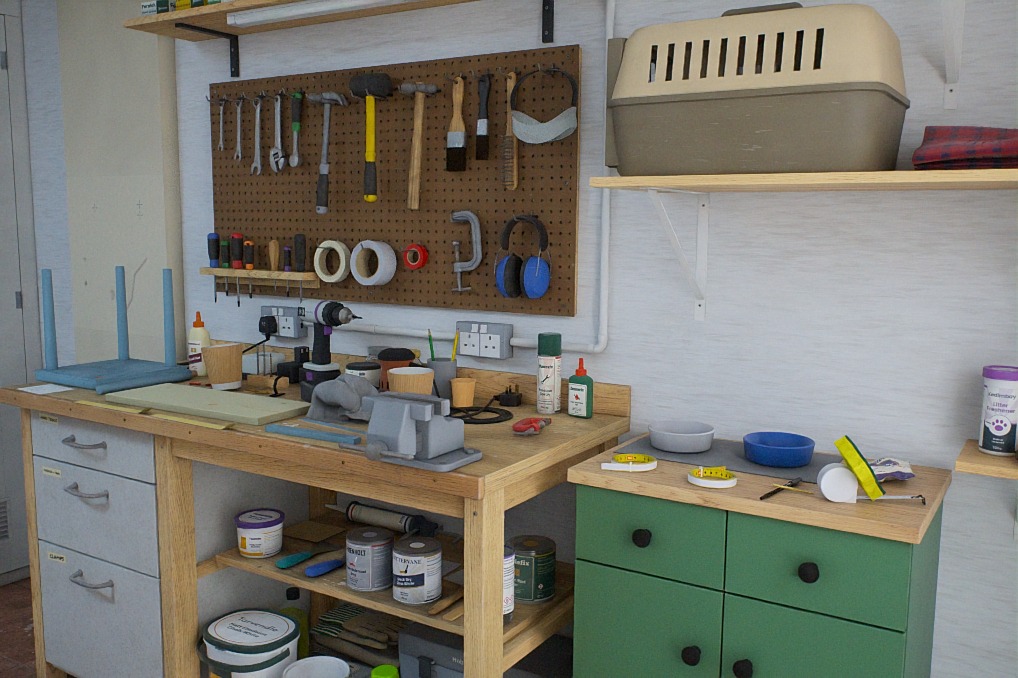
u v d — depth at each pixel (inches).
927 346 68.32
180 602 84.97
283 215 100.89
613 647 67.11
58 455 91.75
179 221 111.33
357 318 98.09
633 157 65.51
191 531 85.42
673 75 63.10
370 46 93.23
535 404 86.30
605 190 79.98
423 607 76.39
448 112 87.77
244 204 103.97
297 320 100.60
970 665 69.10
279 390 92.48
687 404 79.01
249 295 102.81
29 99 125.65
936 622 70.07
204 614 90.09
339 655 95.22
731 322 76.15
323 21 95.22
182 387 89.76
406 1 81.38
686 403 79.05
